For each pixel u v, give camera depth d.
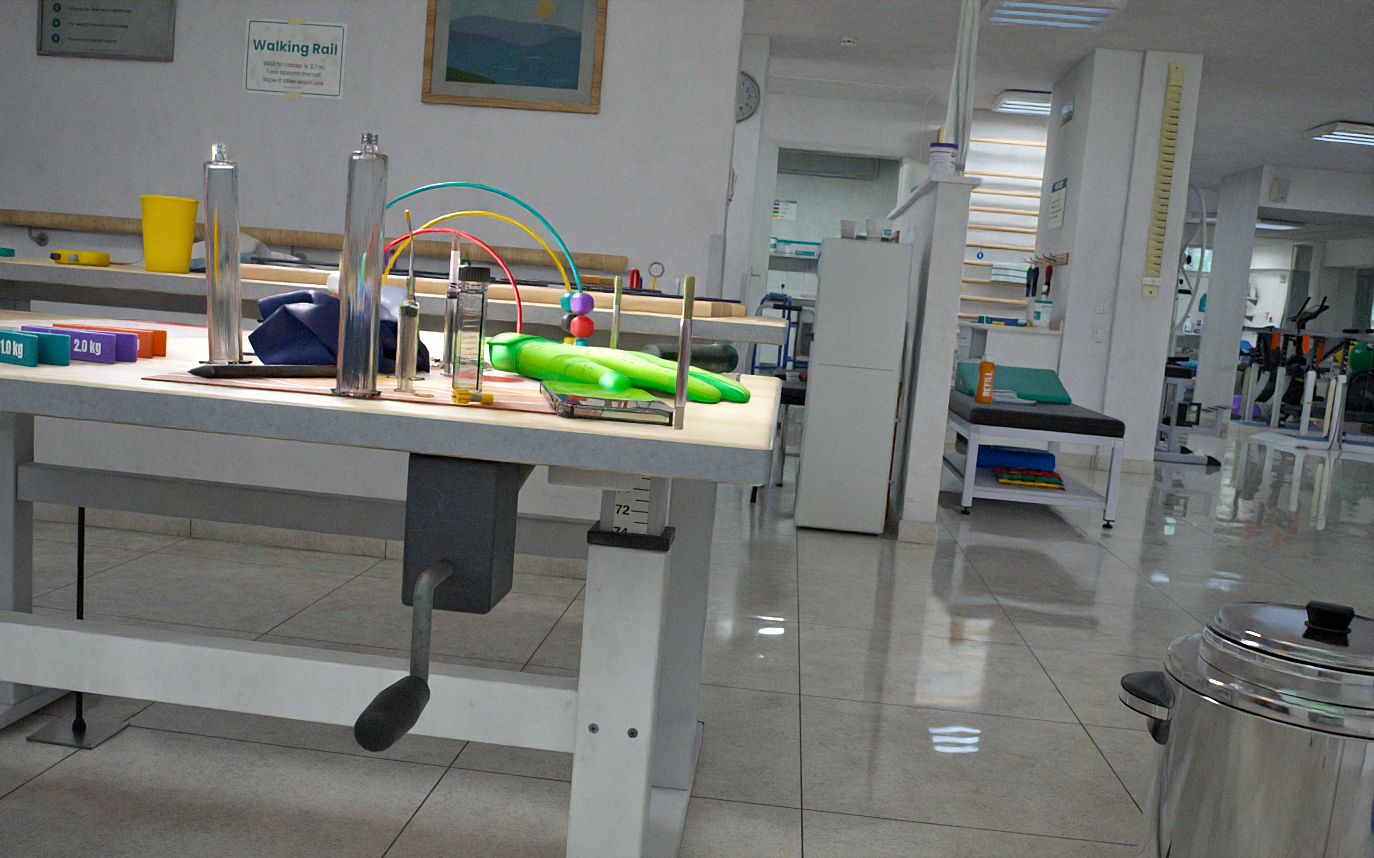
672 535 1.092
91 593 2.878
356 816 1.827
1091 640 3.241
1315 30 6.160
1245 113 8.592
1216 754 1.153
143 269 1.748
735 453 0.727
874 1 6.461
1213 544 4.940
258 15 3.357
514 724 1.110
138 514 3.556
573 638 2.865
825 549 4.177
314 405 0.752
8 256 1.974
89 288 1.912
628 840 1.104
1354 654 1.112
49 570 3.046
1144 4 6.010
